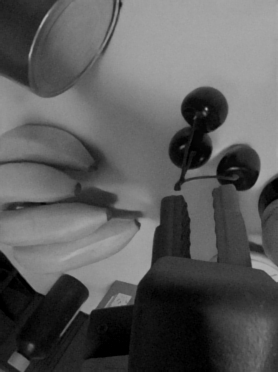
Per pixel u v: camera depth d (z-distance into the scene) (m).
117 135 0.262
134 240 0.374
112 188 0.319
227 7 0.153
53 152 0.268
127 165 0.284
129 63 0.205
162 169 0.269
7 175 0.269
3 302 3.582
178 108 0.217
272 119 0.193
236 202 0.154
